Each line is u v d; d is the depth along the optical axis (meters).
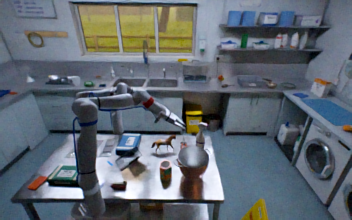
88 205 1.092
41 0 2.934
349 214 1.837
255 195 2.308
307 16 2.789
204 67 3.074
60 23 3.087
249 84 3.008
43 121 3.256
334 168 2.061
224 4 2.925
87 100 0.873
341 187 1.967
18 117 2.769
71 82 3.132
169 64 3.362
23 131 2.857
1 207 2.182
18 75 3.473
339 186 2.057
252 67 3.370
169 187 1.336
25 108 2.885
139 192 1.298
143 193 1.291
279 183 2.470
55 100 3.082
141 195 1.278
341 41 2.669
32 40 3.214
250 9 2.963
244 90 2.927
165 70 3.353
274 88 3.013
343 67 2.627
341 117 2.211
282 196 2.300
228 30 3.107
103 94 1.316
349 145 1.786
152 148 1.706
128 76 3.471
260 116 3.181
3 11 3.026
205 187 1.337
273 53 3.268
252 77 3.236
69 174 1.375
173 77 3.443
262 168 2.699
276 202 2.229
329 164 2.062
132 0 2.924
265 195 2.310
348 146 1.797
